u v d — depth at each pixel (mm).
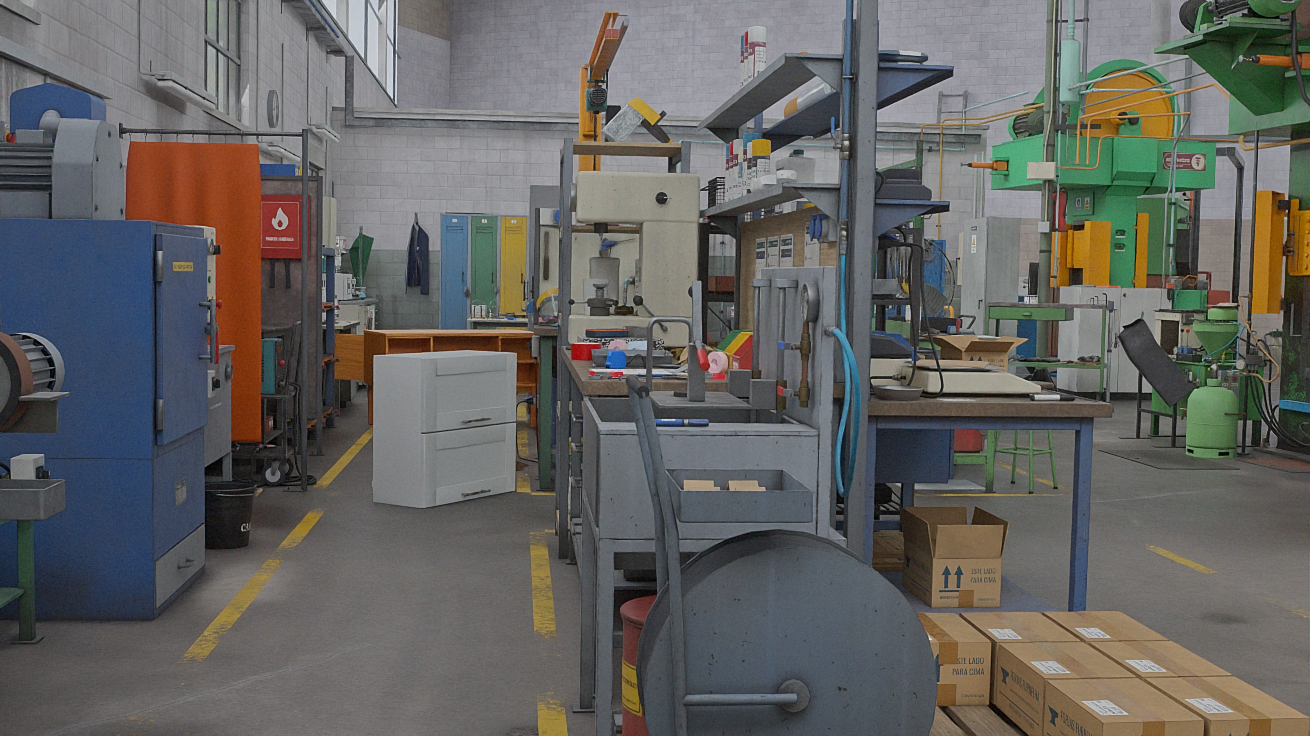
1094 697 3041
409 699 3960
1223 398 9845
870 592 2709
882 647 2718
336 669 4244
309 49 14181
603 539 3088
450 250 15678
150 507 4756
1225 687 3127
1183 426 12080
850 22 3898
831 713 2718
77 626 4678
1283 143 10025
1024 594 4559
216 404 6889
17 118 5395
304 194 7579
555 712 3867
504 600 5193
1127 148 15026
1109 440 10892
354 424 11089
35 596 4740
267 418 8831
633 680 3270
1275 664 4462
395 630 4724
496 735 3665
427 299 16225
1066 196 16257
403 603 5114
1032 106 15141
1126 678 3205
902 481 5456
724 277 6013
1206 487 8414
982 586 4366
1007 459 9611
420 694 4009
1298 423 10058
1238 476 8927
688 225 5598
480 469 7570
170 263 4857
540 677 4205
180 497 5147
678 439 3087
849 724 2723
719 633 2686
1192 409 9960
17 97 5389
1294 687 4205
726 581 2681
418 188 16131
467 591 5329
